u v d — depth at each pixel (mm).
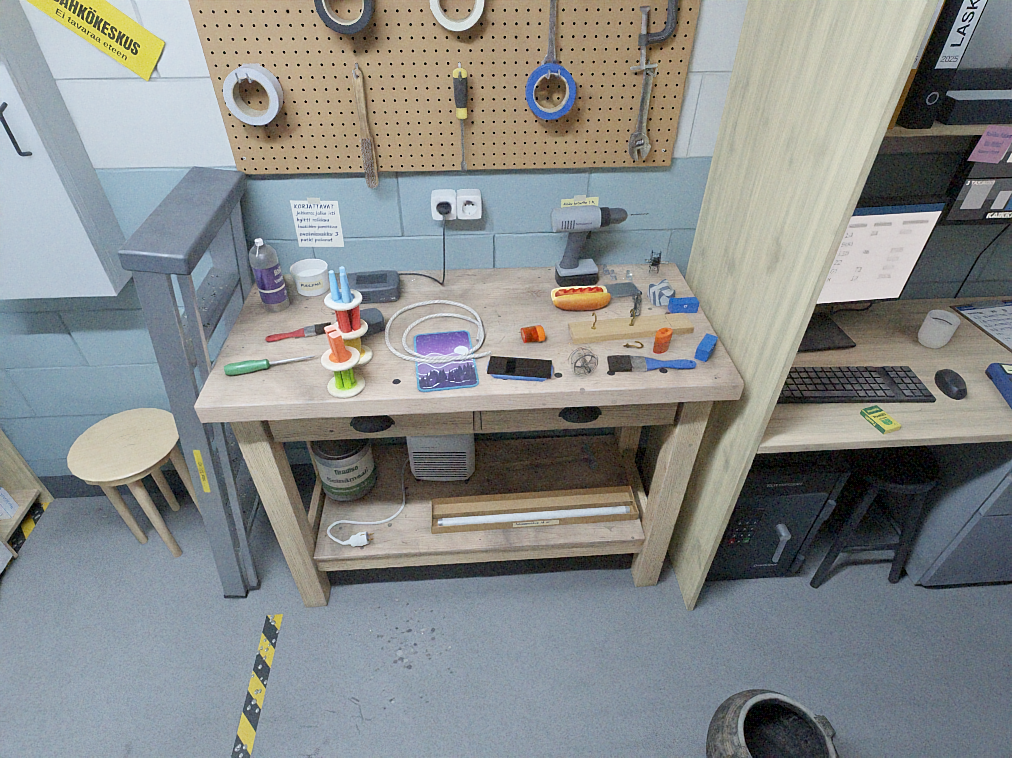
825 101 1050
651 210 1624
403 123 1411
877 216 1508
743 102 1354
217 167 1472
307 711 1635
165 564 1981
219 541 1695
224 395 1276
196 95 1362
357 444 1807
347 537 1776
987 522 1675
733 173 1419
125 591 1906
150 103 1366
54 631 1804
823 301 1663
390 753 1558
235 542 1767
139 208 1521
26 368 1817
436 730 1601
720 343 1429
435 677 1707
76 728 1599
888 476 1678
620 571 1971
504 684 1693
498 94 1384
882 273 1628
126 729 1598
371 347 1409
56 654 1751
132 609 1859
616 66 1364
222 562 1761
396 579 1944
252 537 2064
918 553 1896
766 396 1305
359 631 1809
